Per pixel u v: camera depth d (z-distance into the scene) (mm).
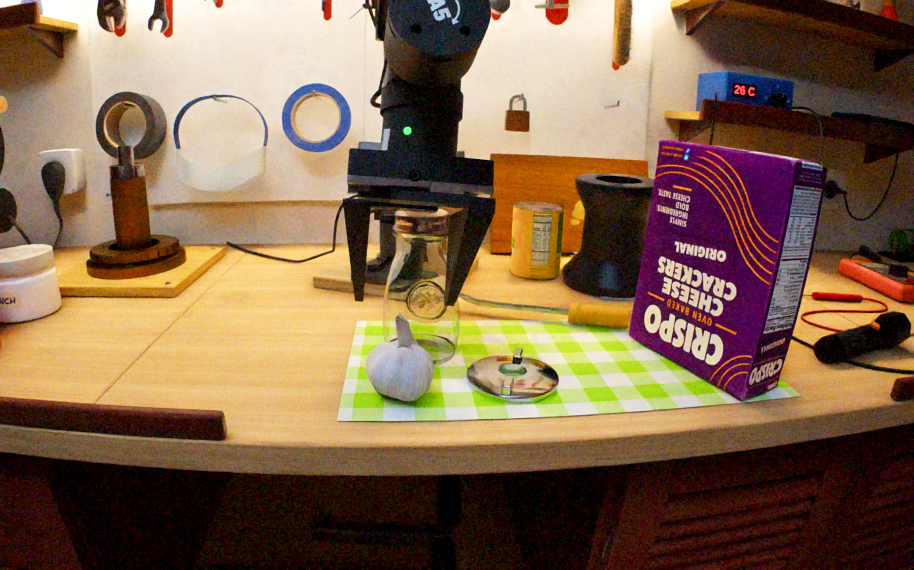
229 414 406
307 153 894
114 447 365
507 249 900
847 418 412
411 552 771
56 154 824
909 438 465
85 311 600
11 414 352
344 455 378
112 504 502
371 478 946
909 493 499
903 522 511
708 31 886
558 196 909
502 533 815
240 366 487
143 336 540
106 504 489
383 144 374
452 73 327
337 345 542
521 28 856
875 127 819
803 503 479
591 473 492
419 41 290
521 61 873
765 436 407
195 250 837
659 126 935
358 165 350
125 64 818
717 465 442
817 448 450
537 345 550
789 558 500
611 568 470
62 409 354
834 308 672
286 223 941
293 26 828
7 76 809
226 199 905
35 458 392
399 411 422
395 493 908
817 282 796
